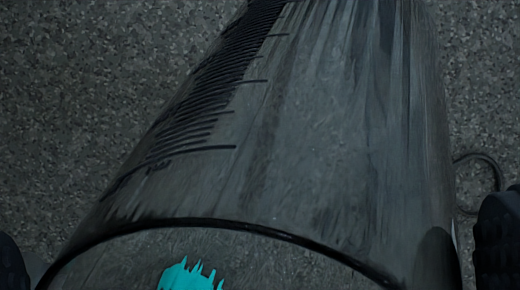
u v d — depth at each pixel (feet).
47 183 1.108
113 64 1.039
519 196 0.286
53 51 1.028
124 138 1.083
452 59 1.048
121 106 1.063
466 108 1.078
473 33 1.033
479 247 0.323
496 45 1.041
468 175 1.121
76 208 1.126
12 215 1.128
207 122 0.299
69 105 1.061
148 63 1.039
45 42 1.023
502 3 1.017
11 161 1.093
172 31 1.023
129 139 1.084
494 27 1.030
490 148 1.104
